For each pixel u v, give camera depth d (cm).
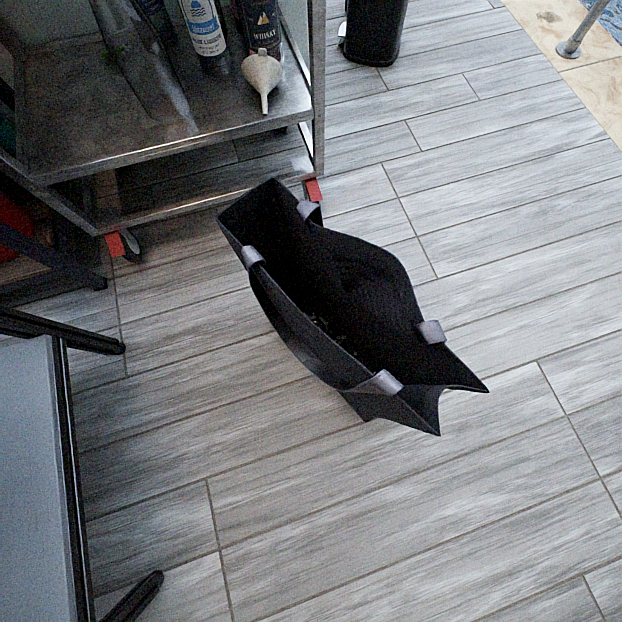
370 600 59.6
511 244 84.0
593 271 81.6
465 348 75.0
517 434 69.2
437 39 109.8
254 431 69.1
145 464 66.9
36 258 61.6
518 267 81.9
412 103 100.1
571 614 59.0
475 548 62.3
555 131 96.6
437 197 88.8
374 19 92.7
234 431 69.0
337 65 105.6
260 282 43.5
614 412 70.5
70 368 73.3
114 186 89.6
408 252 83.2
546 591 60.2
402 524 63.5
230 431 69.0
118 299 78.7
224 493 65.2
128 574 60.8
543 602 59.6
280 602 59.4
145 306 78.2
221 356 74.3
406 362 46.1
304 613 59.0
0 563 42.3
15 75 60.1
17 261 66.5
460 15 114.0
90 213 69.4
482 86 102.7
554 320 77.3
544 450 68.0
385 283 38.2
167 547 62.2
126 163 55.8
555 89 102.3
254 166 92.1
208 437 68.6
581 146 95.0
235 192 71.4
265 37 55.6
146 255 82.7
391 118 98.1
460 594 59.9
